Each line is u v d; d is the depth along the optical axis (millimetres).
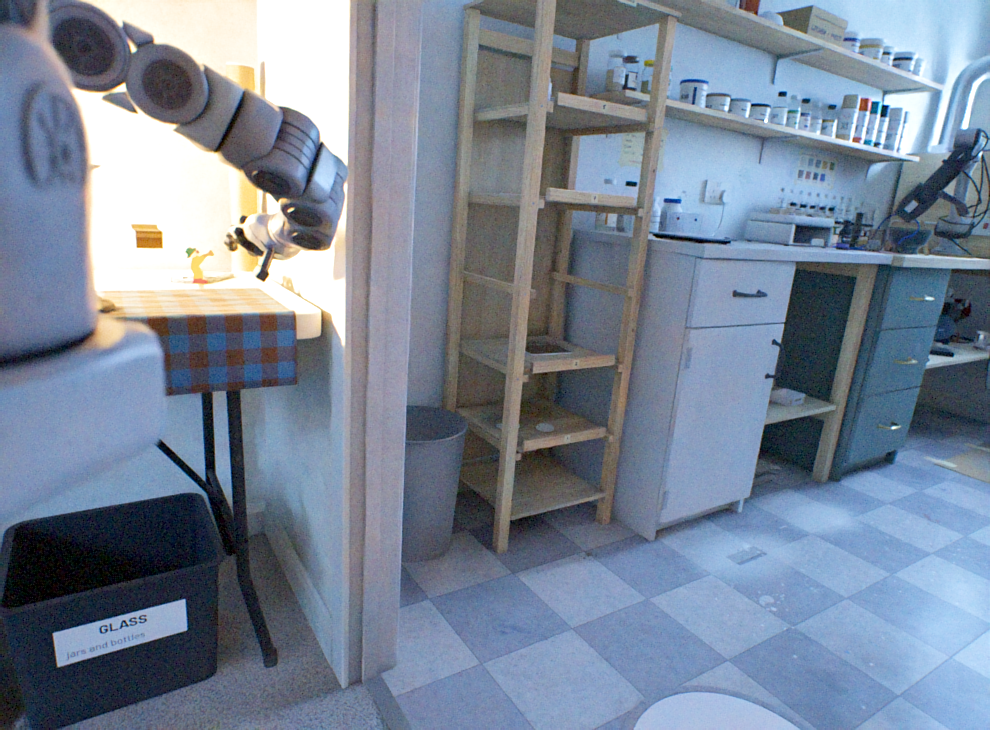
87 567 1288
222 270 1489
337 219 871
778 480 2377
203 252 1482
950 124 3042
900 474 2530
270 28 1319
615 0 1474
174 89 647
